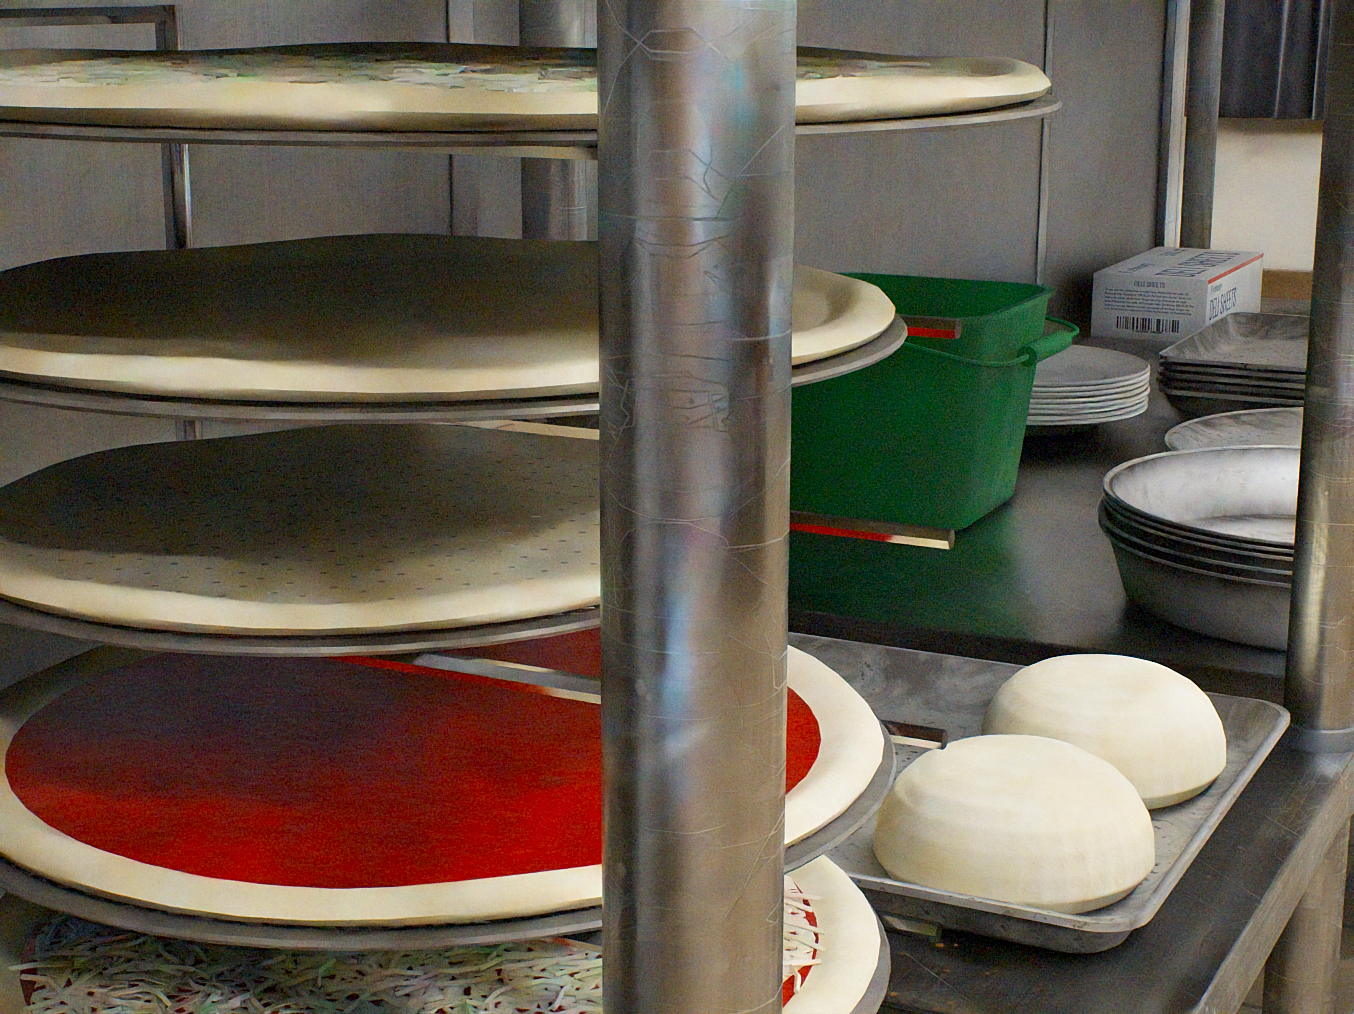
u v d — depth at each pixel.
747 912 0.482
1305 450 1.192
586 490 0.863
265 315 0.769
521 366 0.641
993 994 0.924
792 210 0.460
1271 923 1.040
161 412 0.630
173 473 0.890
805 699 0.864
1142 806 1.024
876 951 0.825
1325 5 3.877
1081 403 2.001
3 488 0.844
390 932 0.666
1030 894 0.980
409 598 0.692
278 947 0.661
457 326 0.746
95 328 0.740
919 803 1.009
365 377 0.629
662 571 0.461
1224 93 4.015
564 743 0.815
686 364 0.450
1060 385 1.980
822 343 0.700
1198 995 0.924
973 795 0.998
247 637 0.690
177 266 0.895
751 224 0.447
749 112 0.441
